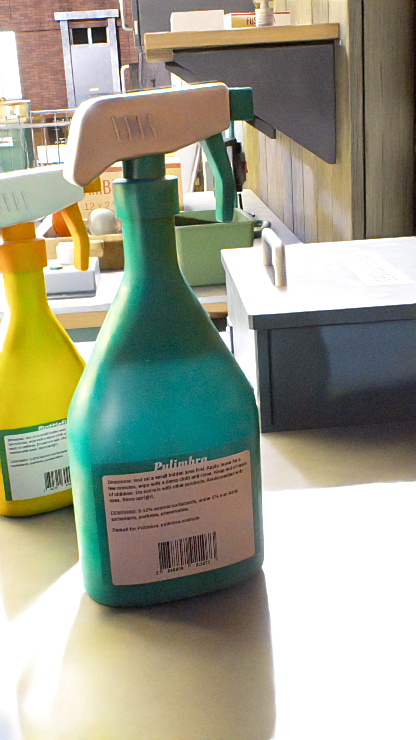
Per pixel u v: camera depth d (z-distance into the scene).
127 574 0.502
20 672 0.462
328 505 0.621
